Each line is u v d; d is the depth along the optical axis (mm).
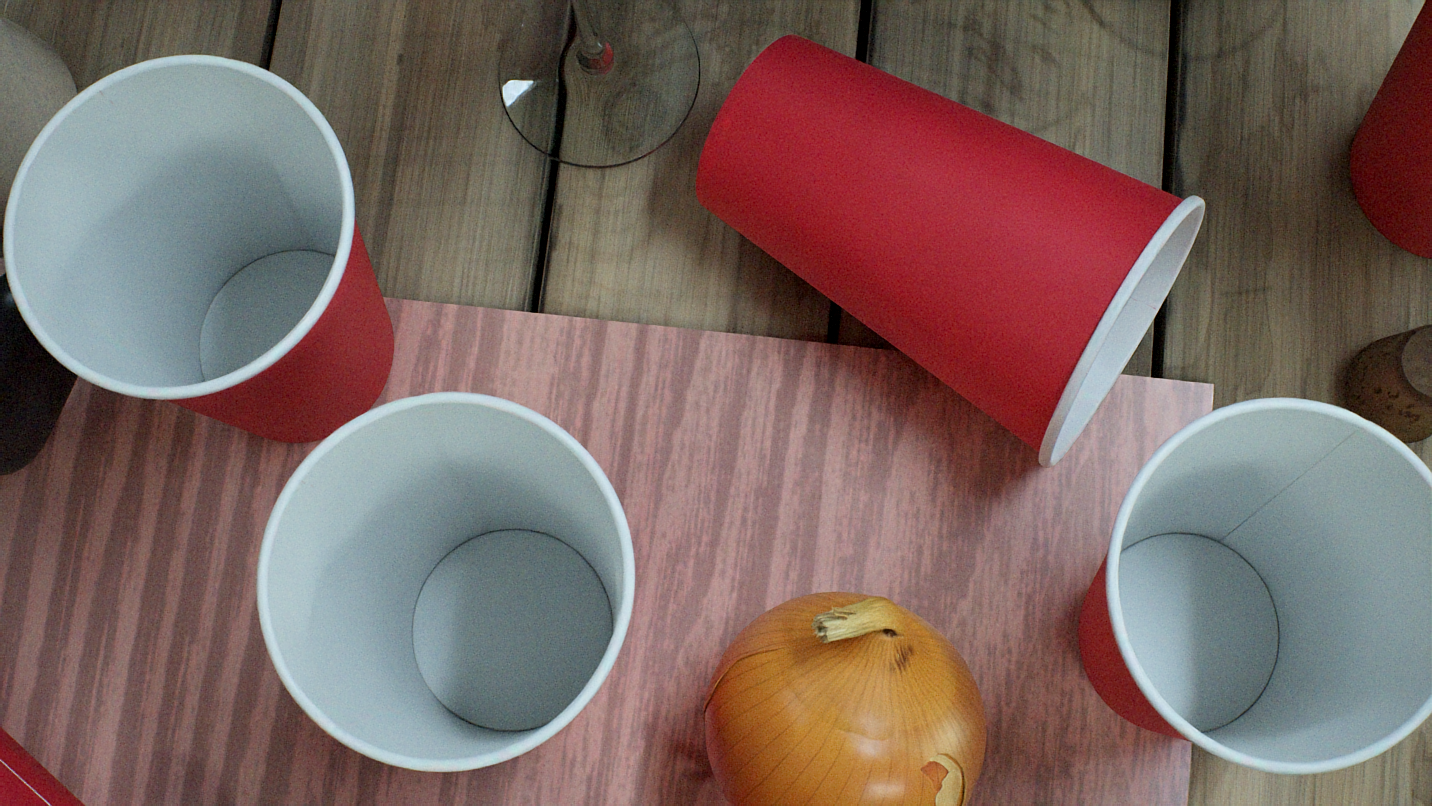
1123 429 583
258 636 570
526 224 603
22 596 573
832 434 583
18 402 529
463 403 452
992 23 618
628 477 581
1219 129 609
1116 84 613
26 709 565
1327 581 520
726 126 550
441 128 611
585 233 602
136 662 569
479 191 606
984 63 615
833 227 538
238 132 510
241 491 581
